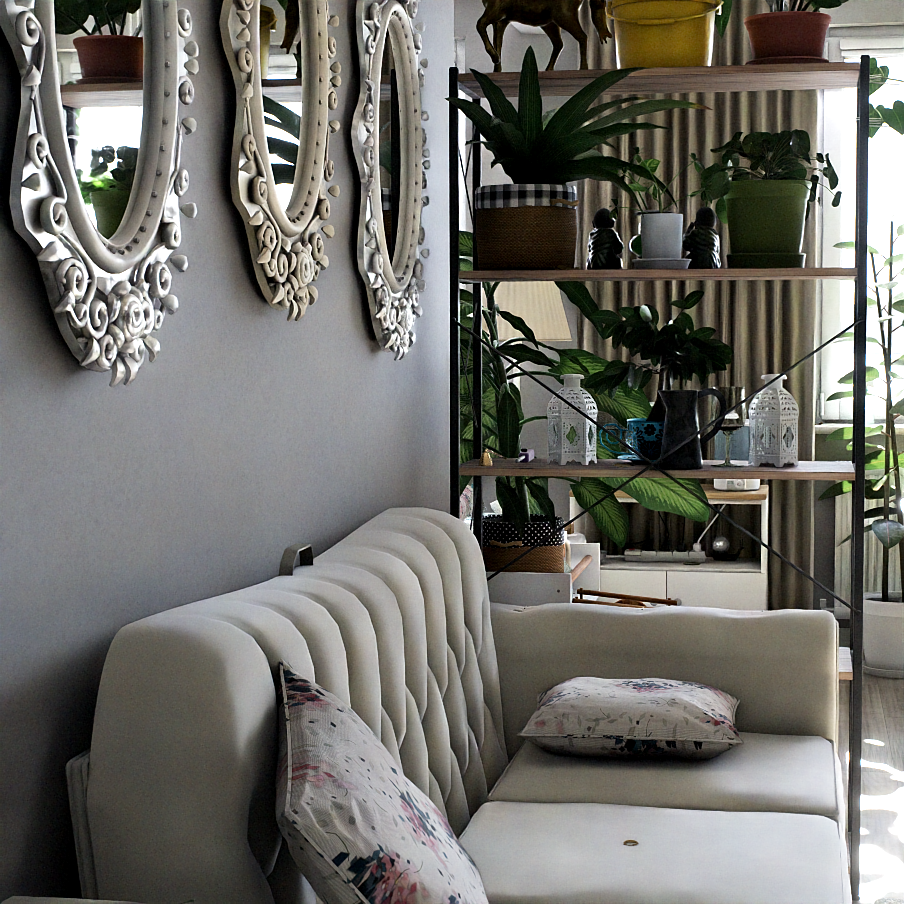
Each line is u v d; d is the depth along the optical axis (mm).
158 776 2082
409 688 3080
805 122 6827
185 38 2598
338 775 2097
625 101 4177
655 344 4235
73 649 2222
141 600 2448
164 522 2533
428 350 4287
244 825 2125
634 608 3974
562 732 3408
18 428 2061
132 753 2096
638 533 6991
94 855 2082
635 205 6936
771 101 6842
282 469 3102
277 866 2289
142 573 2451
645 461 4230
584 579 5122
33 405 2100
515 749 3861
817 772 3386
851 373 6420
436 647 3254
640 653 3843
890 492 6684
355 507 3607
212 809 2091
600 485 4534
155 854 2077
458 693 3362
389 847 2068
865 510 7011
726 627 3838
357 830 2034
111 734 2112
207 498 2714
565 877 2727
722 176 4021
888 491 6586
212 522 2738
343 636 2696
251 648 2269
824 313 7161
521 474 4108
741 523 6916
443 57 4428
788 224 4055
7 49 2023
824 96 7109
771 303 6878
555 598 4503
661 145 6886
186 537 2624
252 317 2925
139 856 2076
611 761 3463
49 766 2155
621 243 4264
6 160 2023
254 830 2204
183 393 2605
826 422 7205
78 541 2234
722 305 6889
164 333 2526
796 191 4047
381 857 2044
